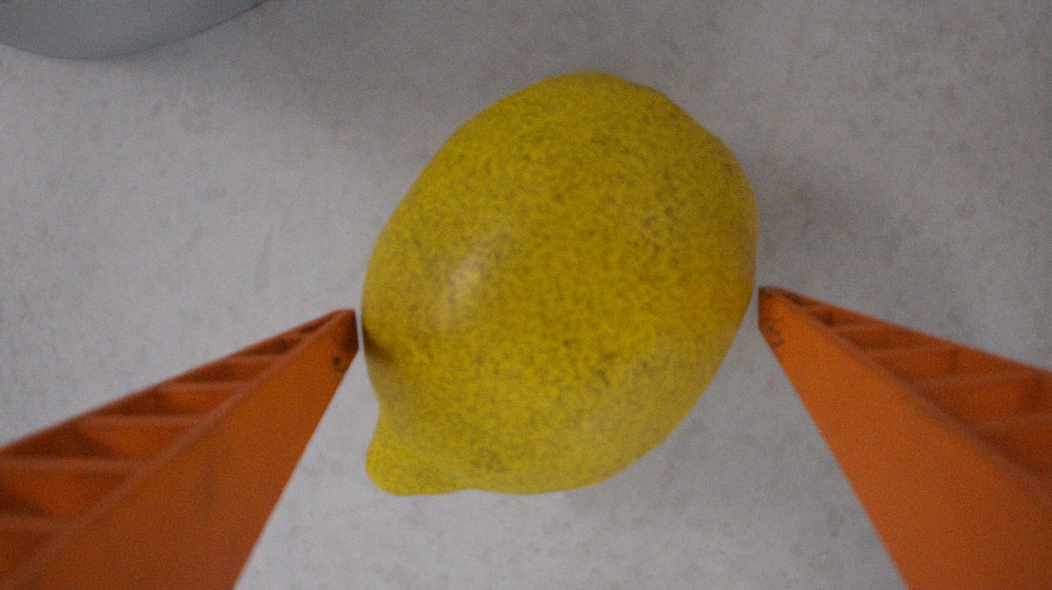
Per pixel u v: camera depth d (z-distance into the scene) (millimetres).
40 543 67
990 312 202
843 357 112
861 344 124
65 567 62
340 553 213
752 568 206
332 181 212
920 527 84
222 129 214
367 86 212
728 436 207
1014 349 201
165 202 215
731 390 206
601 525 209
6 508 84
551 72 209
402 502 212
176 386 115
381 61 211
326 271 213
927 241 203
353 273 212
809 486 205
